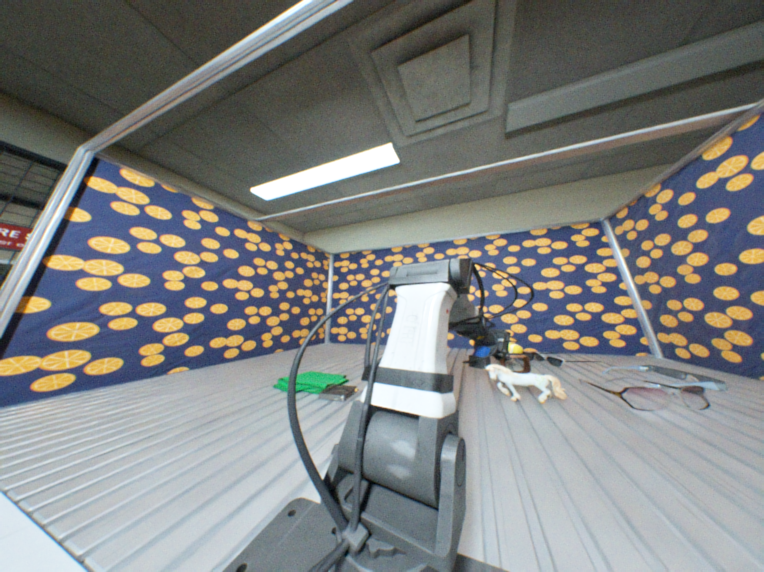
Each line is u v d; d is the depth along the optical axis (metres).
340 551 0.104
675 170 0.608
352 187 1.765
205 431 0.300
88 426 0.317
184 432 0.303
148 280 0.591
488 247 1.084
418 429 0.134
